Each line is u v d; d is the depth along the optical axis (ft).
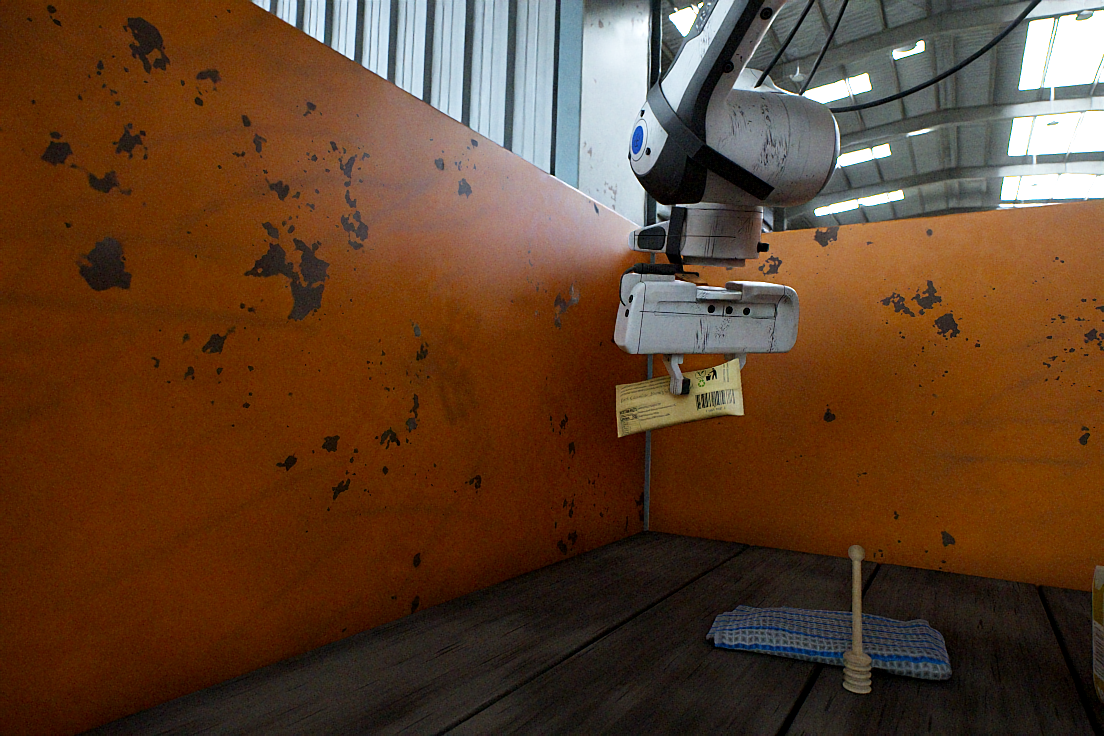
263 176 1.765
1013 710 1.640
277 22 1.801
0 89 1.284
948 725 1.549
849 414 3.337
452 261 2.413
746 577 2.838
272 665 1.760
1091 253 2.882
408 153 2.223
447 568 2.388
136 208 1.494
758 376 3.581
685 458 3.762
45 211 1.347
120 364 1.466
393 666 1.779
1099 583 1.689
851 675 1.716
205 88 1.630
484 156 2.574
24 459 1.316
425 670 1.760
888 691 1.727
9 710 1.295
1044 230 2.973
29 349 1.324
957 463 3.087
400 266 2.191
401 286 2.195
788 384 3.498
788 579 2.828
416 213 2.255
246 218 1.723
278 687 1.630
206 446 1.632
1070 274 2.915
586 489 3.262
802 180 1.891
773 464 3.512
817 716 1.572
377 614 2.104
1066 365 2.902
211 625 1.642
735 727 1.504
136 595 1.494
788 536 3.450
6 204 1.292
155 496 1.529
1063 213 2.941
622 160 8.106
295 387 1.848
